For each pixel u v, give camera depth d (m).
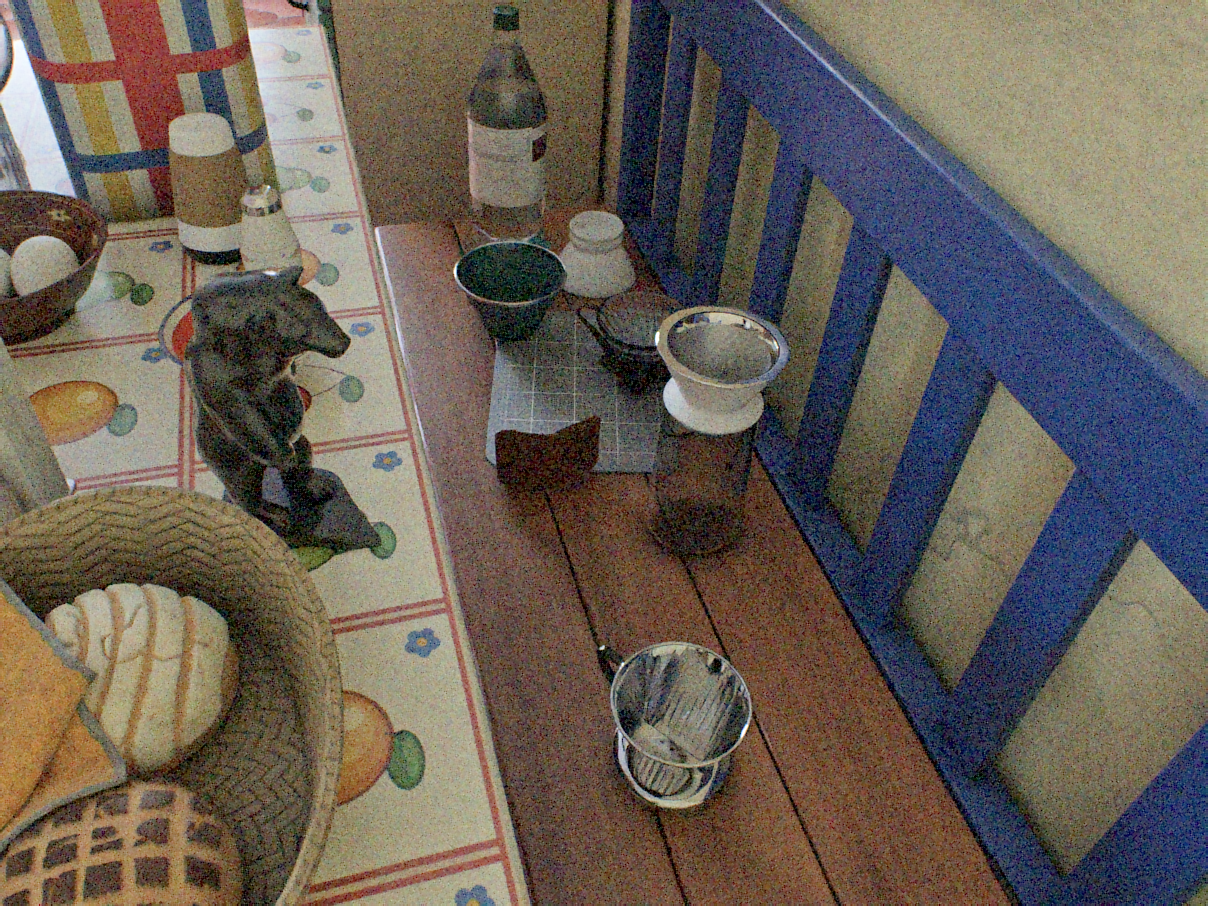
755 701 0.890
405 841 0.466
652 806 0.807
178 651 0.472
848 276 0.906
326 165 0.933
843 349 0.936
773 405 1.226
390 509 0.619
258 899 0.439
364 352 0.731
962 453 0.791
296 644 0.494
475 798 0.483
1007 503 0.810
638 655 0.817
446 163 1.664
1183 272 0.608
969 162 0.789
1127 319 0.605
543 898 0.754
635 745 0.754
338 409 0.684
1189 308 0.608
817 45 0.901
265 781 0.479
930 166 0.750
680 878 0.772
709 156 1.298
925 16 0.813
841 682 0.910
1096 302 0.617
